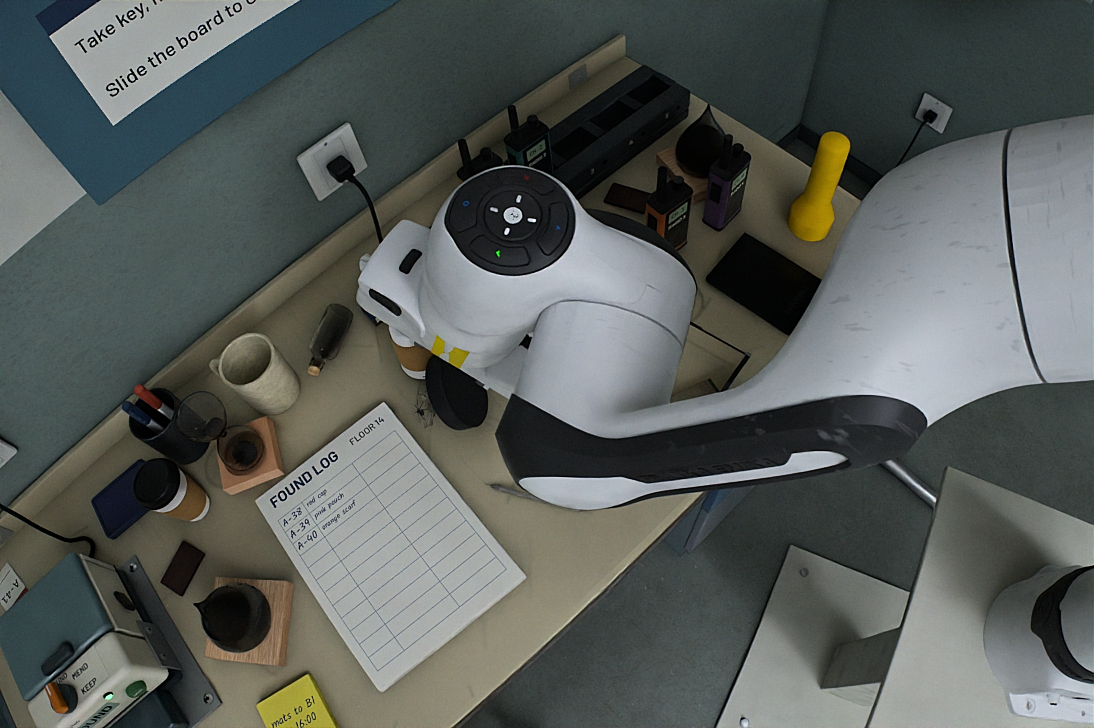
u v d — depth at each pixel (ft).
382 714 2.334
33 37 1.475
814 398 0.918
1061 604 1.841
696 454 1.063
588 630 4.726
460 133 3.410
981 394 0.870
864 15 5.027
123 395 2.917
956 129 5.058
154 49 1.756
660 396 1.348
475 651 2.413
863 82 5.522
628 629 4.696
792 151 6.567
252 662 2.401
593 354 1.308
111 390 2.847
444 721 2.303
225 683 2.431
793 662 4.401
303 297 3.248
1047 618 1.870
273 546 2.681
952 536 2.420
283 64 2.106
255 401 2.818
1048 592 1.938
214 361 2.815
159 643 2.437
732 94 5.123
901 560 4.653
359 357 3.052
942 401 0.873
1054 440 4.880
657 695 4.457
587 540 2.563
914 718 2.134
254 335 2.808
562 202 1.240
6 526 2.747
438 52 2.952
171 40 1.776
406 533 2.605
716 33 4.391
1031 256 0.696
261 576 2.626
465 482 2.725
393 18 2.662
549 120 3.617
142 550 2.726
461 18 2.904
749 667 4.429
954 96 4.863
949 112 4.963
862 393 0.874
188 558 2.669
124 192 2.318
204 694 2.403
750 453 1.003
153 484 2.483
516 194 1.233
